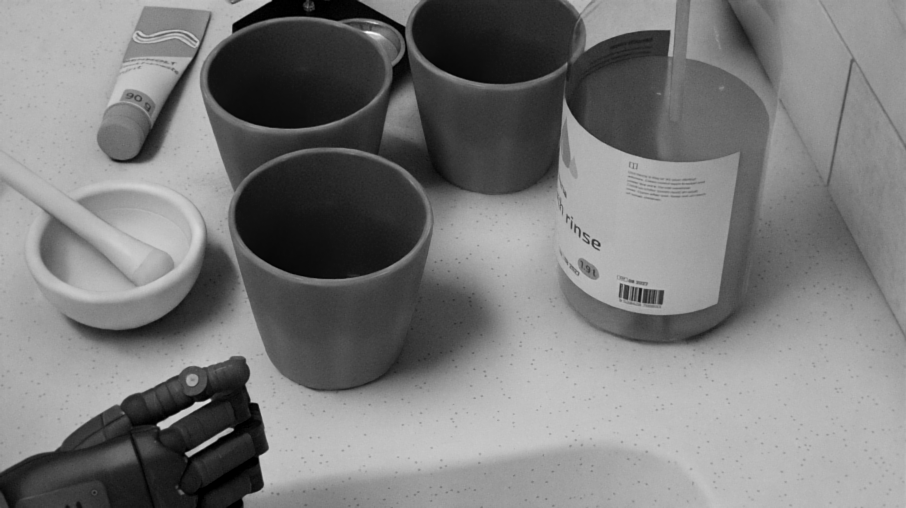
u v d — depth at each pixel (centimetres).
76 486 84.2
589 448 101.6
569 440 101.4
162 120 120.4
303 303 97.3
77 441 85.5
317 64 113.7
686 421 102.5
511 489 102.0
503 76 119.2
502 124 110.3
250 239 102.5
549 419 102.4
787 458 100.7
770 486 99.3
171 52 124.8
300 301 97.3
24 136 119.0
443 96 109.8
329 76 113.9
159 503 85.1
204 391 86.3
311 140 105.3
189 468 85.5
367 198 104.7
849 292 110.0
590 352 106.1
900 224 105.7
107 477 84.4
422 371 104.9
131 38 126.2
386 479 99.9
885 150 106.5
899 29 102.5
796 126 120.3
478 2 116.3
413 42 110.8
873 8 105.6
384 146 118.9
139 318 104.0
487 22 117.1
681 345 106.7
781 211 115.1
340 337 99.4
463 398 103.4
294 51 113.2
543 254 111.9
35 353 105.3
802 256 112.2
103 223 106.3
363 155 103.4
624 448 101.6
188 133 119.5
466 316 108.1
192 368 86.5
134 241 106.2
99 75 123.7
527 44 117.4
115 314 103.0
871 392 104.3
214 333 106.7
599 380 104.6
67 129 119.6
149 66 121.1
